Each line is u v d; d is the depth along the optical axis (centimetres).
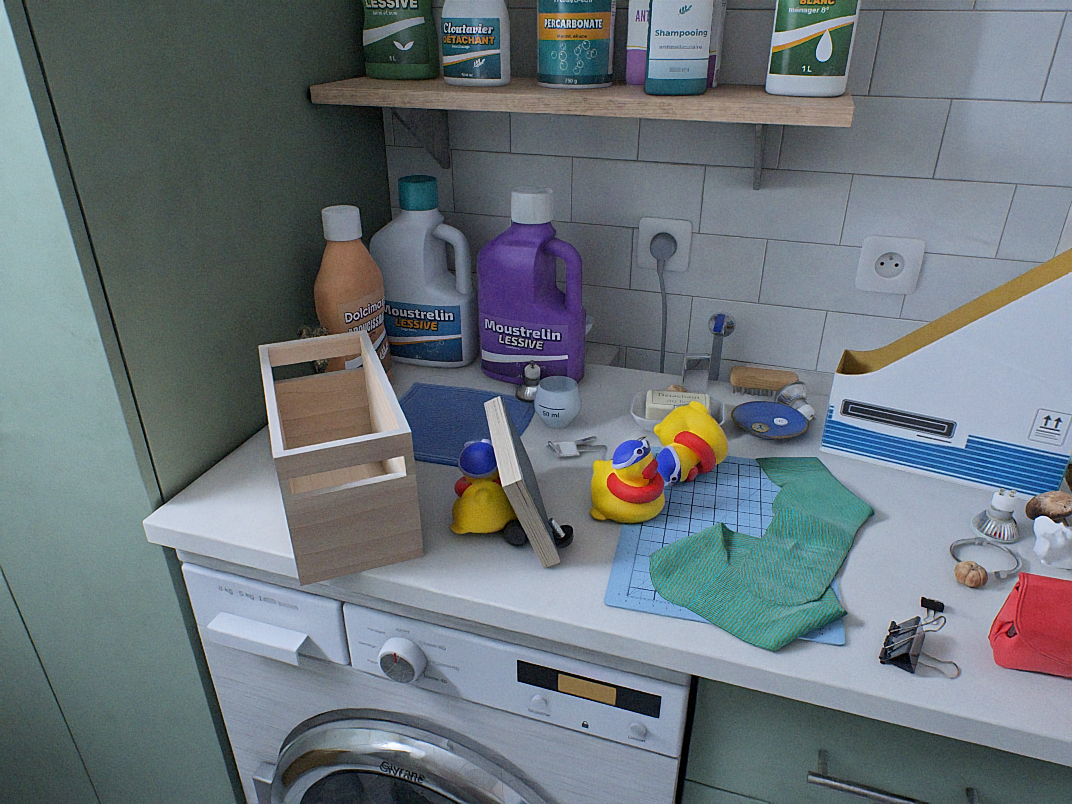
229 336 94.9
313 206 107.6
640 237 116.7
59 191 70.1
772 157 106.7
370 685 88.9
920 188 102.7
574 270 106.0
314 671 91.1
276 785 97.1
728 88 98.7
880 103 99.7
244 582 87.2
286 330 105.9
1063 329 79.3
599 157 114.3
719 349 116.4
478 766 85.7
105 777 121.1
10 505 95.2
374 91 98.5
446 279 117.5
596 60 97.1
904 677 65.3
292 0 96.8
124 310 78.9
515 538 79.8
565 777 85.2
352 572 76.9
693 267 117.2
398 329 117.8
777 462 94.4
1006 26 92.0
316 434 95.7
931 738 68.4
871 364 97.8
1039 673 65.7
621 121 110.9
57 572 98.7
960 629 70.3
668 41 88.0
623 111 90.0
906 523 84.4
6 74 65.9
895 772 71.5
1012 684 64.7
